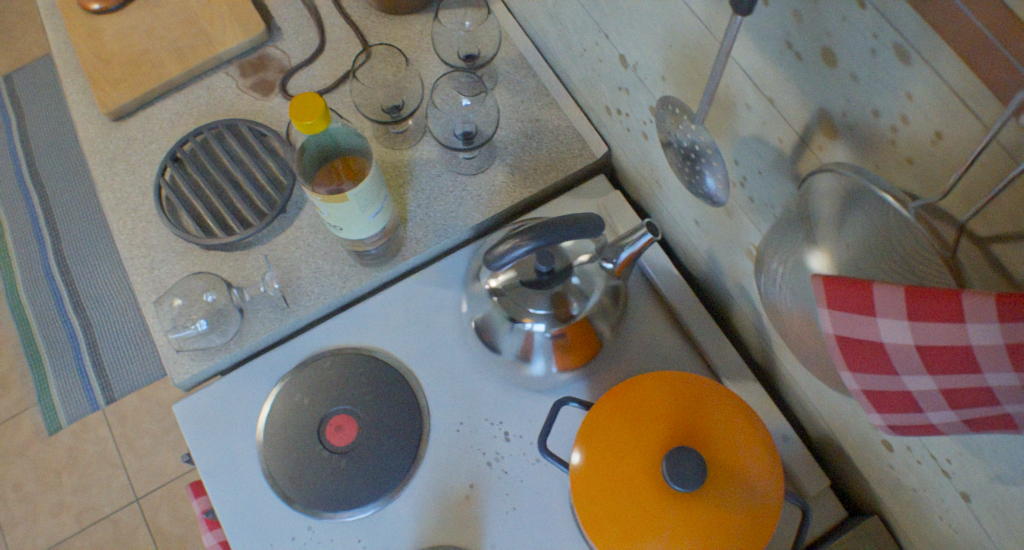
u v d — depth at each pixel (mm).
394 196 962
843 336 460
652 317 915
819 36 516
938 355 421
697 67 681
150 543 1615
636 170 931
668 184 865
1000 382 420
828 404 780
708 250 857
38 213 1922
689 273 943
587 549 816
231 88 1028
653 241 803
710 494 694
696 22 646
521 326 786
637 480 700
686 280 985
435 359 898
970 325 392
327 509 827
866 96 503
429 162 981
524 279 781
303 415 867
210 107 1017
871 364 460
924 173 489
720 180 606
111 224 953
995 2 372
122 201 965
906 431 513
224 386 889
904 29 443
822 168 520
